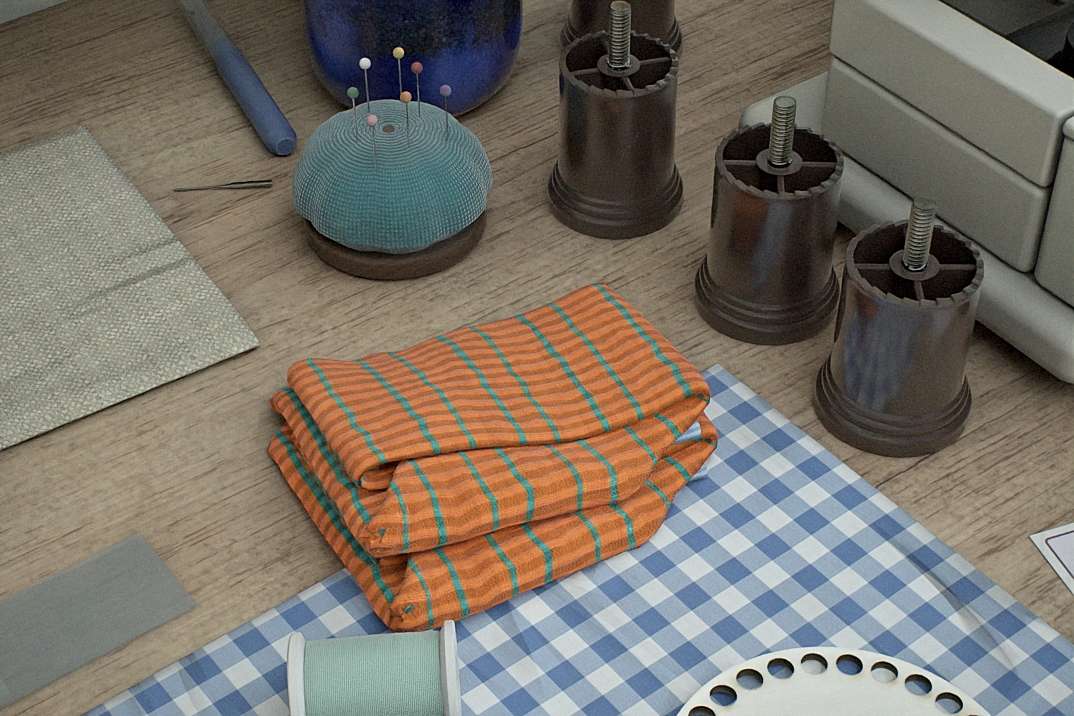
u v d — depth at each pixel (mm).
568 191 673
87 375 615
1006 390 612
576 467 549
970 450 591
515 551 540
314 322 640
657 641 532
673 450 574
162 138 723
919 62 606
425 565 531
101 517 572
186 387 616
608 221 670
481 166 659
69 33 781
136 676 526
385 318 642
